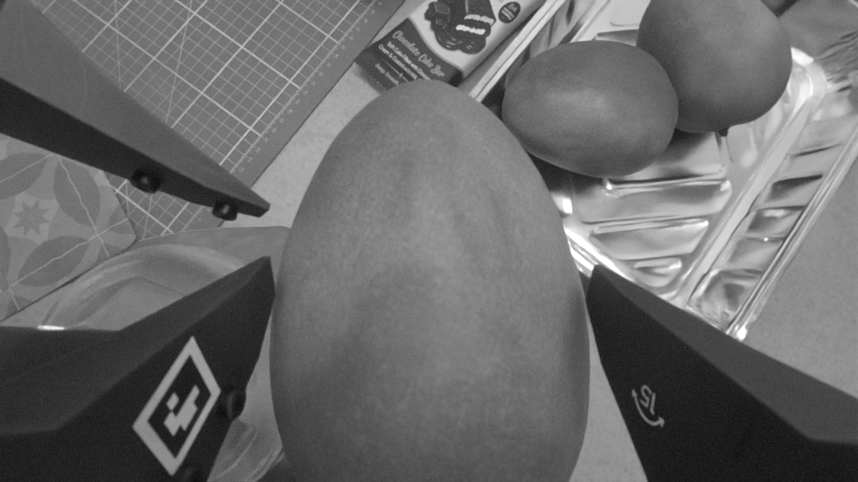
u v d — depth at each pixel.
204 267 0.200
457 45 0.372
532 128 0.319
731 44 0.315
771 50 0.317
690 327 0.079
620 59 0.310
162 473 0.070
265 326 0.102
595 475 0.355
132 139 0.094
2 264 0.352
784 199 0.364
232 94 0.380
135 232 0.360
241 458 0.190
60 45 0.087
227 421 0.088
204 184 0.103
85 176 0.362
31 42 0.084
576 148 0.315
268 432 0.191
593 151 0.314
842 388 0.374
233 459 0.195
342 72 0.387
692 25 0.324
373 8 0.397
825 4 0.377
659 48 0.342
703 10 0.322
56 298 0.353
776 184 0.382
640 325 0.086
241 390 0.086
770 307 0.381
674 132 0.397
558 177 0.386
